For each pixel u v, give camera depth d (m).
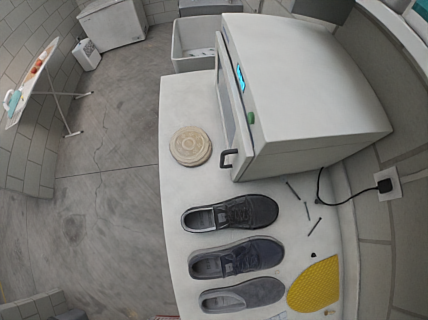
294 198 0.524
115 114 1.645
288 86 0.268
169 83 0.660
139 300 1.083
